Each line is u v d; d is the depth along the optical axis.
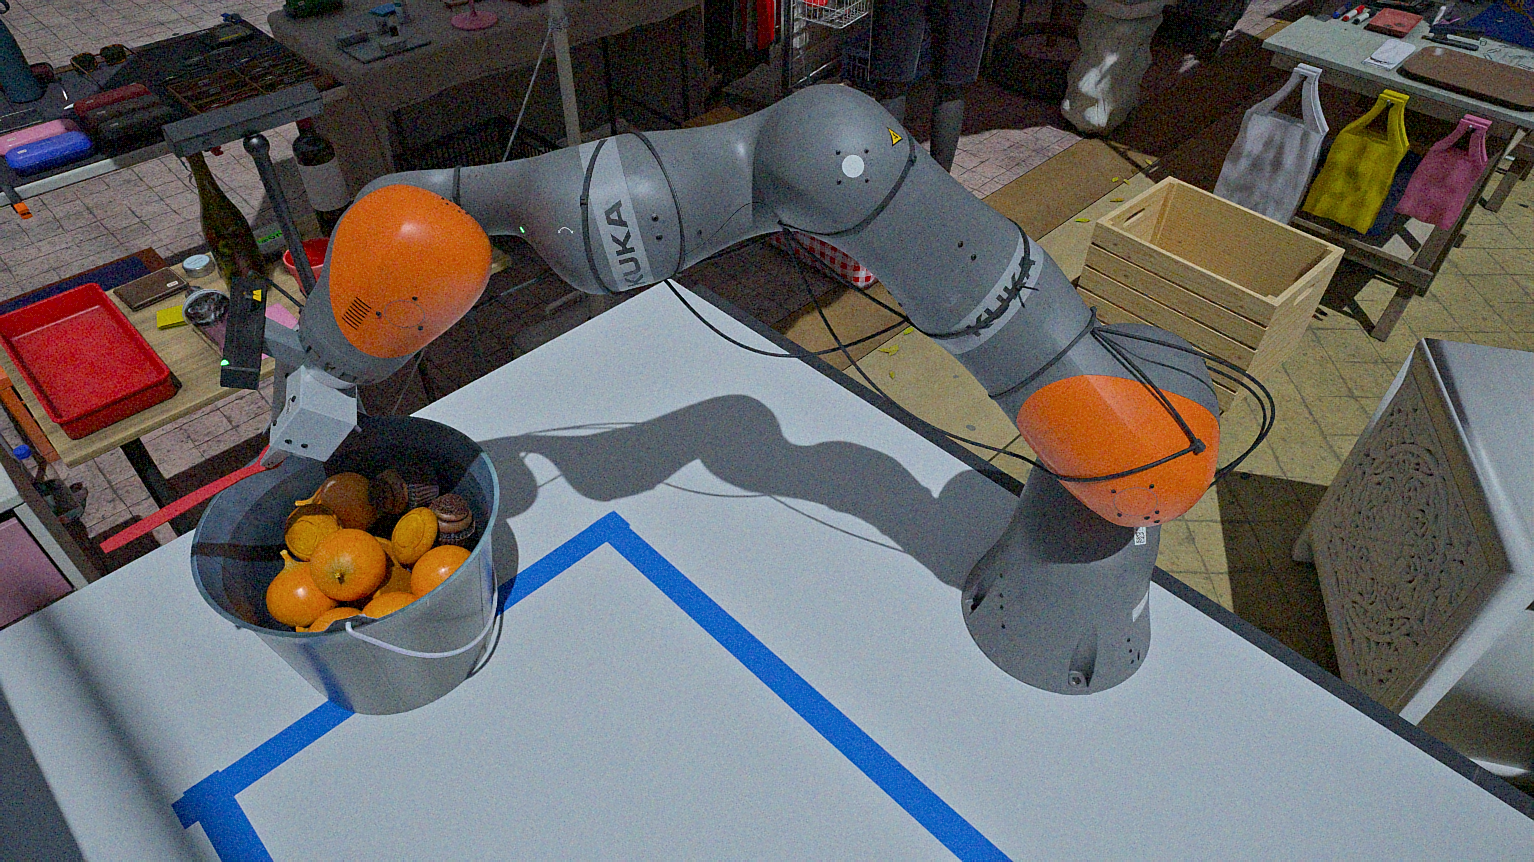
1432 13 2.883
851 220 0.812
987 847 1.041
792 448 1.484
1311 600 2.238
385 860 1.023
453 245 0.810
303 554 1.127
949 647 1.226
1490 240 3.383
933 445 1.493
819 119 0.797
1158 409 0.904
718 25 3.567
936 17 2.958
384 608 1.048
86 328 1.785
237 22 2.702
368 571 1.072
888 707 1.163
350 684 1.068
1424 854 1.042
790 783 1.091
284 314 1.828
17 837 1.035
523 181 0.856
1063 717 1.156
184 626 1.233
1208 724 1.152
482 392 1.568
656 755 1.114
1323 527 2.183
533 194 0.839
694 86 3.454
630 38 3.571
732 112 3.341
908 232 0.825
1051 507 1.103
